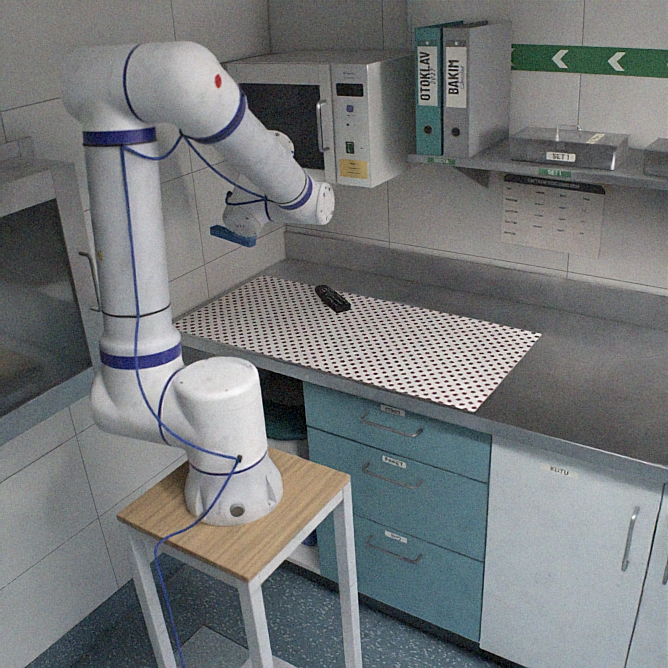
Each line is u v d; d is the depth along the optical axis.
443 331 2.116
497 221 2.216
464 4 1.999
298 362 1.996
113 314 1.357
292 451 2.318
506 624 1.971
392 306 2.287
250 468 1.407
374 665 2.160
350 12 2.198
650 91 1.827
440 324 2.157
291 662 2.184
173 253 2.238
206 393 1.323
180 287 2.294
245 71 2.101
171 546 1.397
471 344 2.036
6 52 1.633
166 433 1.390
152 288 1.355
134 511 1.474
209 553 1.356
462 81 1.789
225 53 2.237
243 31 2.281
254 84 2.222
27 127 1.727
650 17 1.754
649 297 2.033
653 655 1.737
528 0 1.901
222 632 2.300
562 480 1.682
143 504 1.493
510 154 1.824
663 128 1.847
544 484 1.715
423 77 1.840
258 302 2.369
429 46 1.797
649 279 2.028
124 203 1.283
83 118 1.252
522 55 1.969
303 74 1.999
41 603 2.056
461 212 2.271
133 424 1.411
